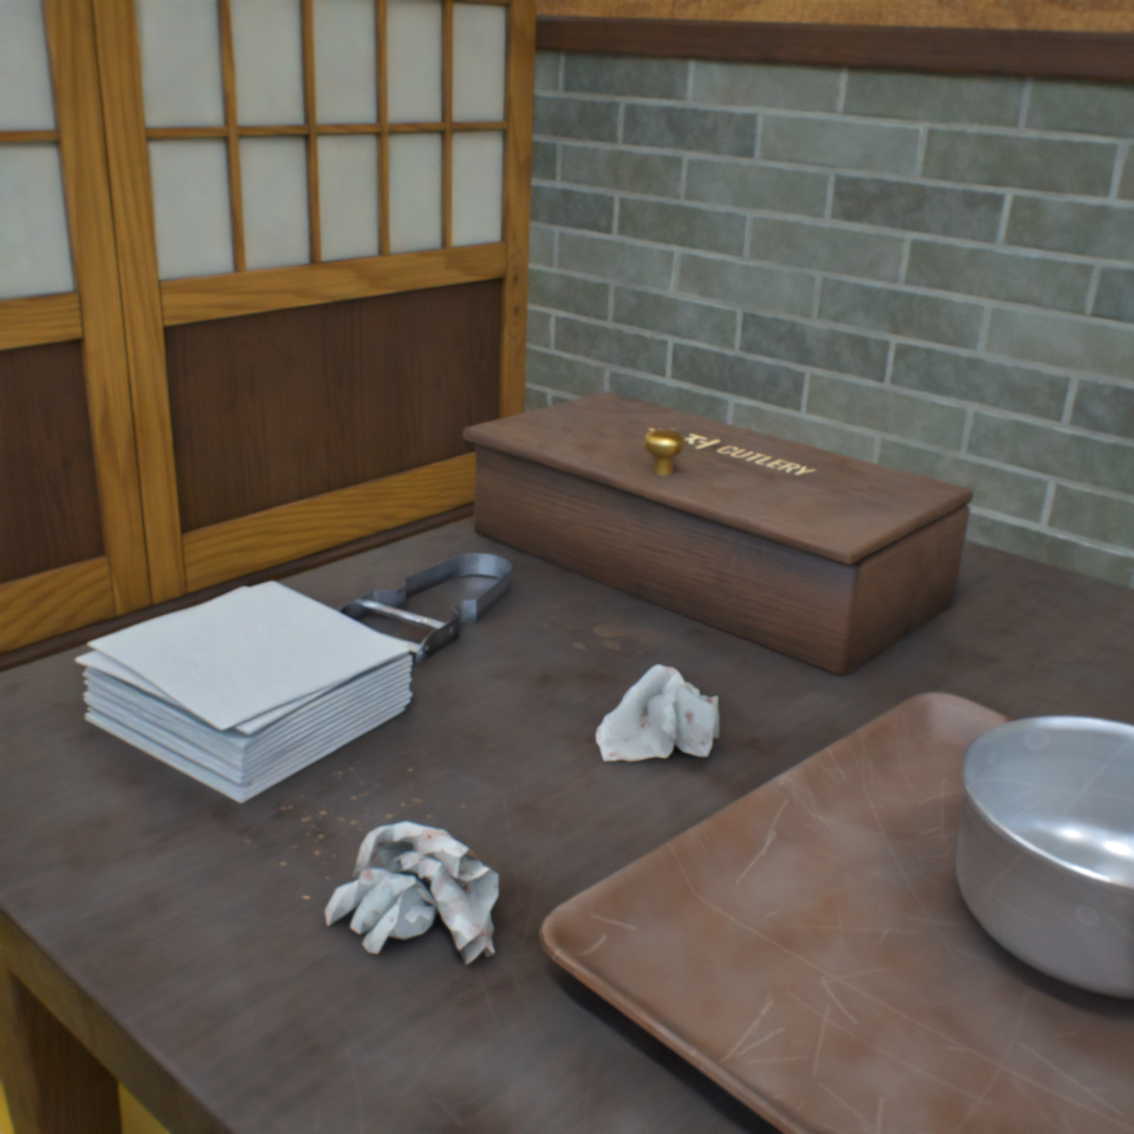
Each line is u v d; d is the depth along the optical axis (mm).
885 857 470
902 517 624
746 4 1347
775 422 1468
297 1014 387
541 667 608
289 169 1318
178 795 493
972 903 417
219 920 426
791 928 430
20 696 560
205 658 530
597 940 414
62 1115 591
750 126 1384
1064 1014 397
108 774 505
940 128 1242
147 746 521
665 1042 361
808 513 623
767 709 579
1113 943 378
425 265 1486
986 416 1291
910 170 1275
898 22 1241
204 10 1194
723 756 539
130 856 456
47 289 1158
